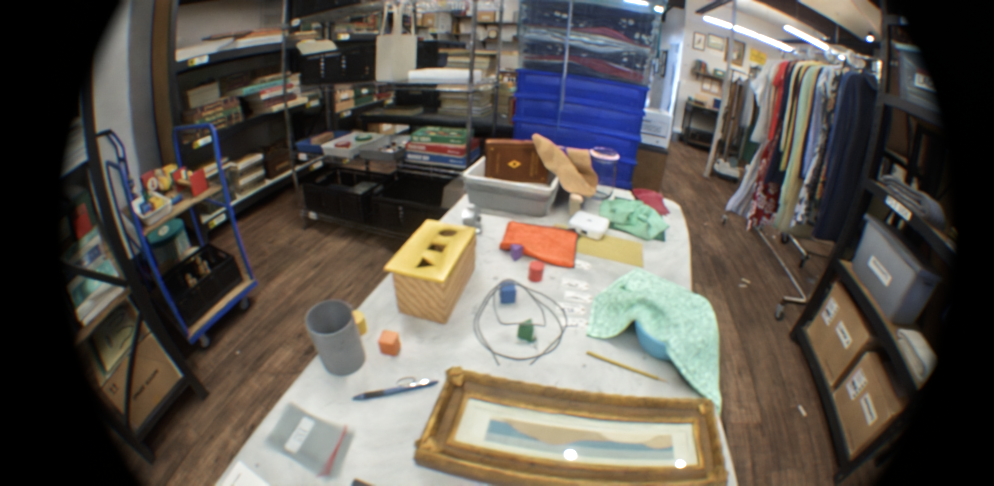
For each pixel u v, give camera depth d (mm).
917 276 558
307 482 298
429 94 2352
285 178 2630
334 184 2423
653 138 2029
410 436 399
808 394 1101
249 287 1413
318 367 476
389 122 2304
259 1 2102
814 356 1188
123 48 873
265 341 1306
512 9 5854
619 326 585
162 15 995
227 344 1219
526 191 970
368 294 1724
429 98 2367
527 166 1092
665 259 847
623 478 326
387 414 425
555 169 1041
